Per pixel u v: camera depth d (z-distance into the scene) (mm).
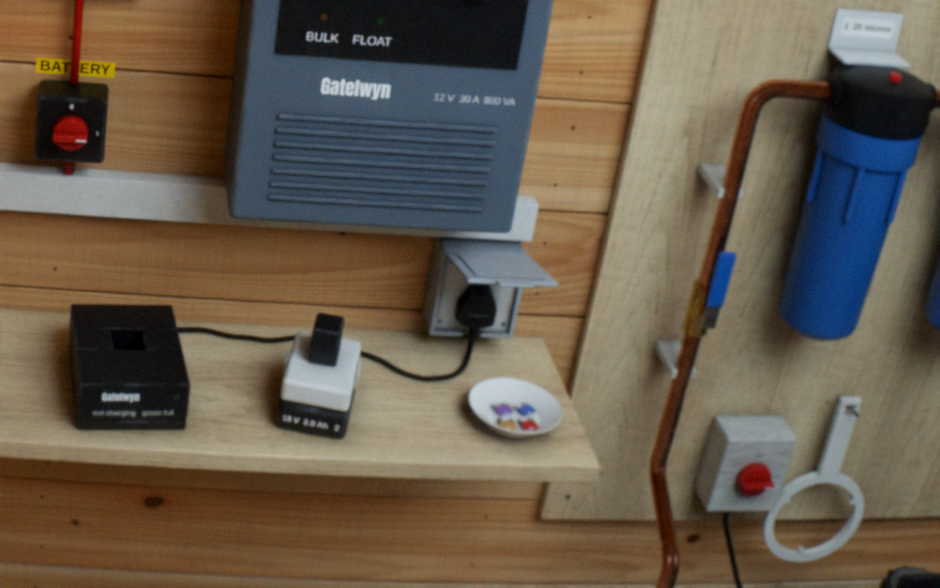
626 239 1719
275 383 1653
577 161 1706
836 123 1575
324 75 1518
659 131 1669
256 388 1641
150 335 1617
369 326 1785
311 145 1541
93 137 1623
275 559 1914
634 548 1918
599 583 1940
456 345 1755
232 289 1763
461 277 1704
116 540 1901
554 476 1537
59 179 1671
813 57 1637
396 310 1780
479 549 1913
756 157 1682
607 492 1855
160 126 1687
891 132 1530
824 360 1787
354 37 1498
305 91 1524
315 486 1869
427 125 1534
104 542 1902
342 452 1536
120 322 1638
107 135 1691
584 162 1707
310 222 1581
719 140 1674
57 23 1641
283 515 1887
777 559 1933
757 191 1698
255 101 1527
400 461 1528
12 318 1742
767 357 1784
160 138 1692
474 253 1677
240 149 1548
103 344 1593
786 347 1779
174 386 1531
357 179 1560
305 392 1546
